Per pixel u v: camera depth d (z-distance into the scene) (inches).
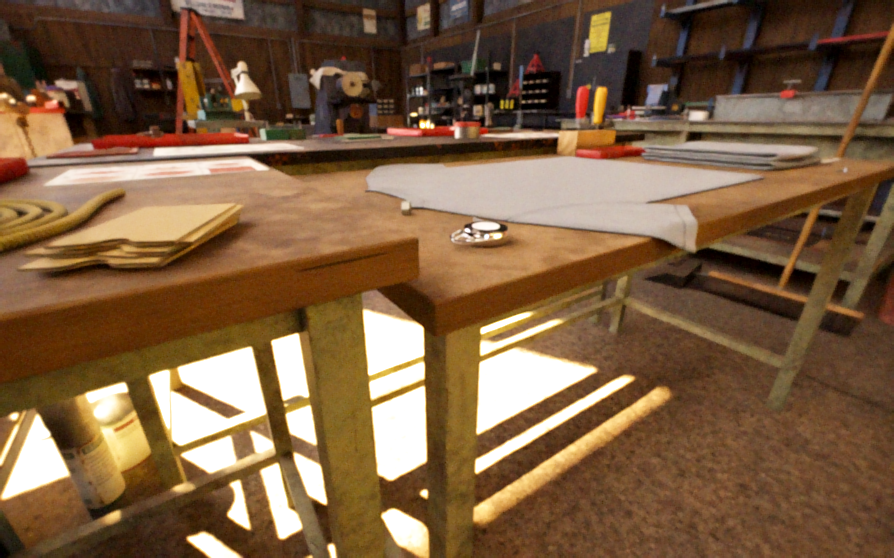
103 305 6.58
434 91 337.59
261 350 32.07
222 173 20.55
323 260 8.48
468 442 15.48
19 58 211.24
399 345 66.19
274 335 10.30
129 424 41.69
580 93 46.22
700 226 18.07
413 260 9.79
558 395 54.14
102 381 8.49
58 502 39.61
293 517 37.95
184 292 7.19
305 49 324.91
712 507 38.61
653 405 52.15
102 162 26.86
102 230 8.41
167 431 36.71
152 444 35.75
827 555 34.35
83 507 39.08
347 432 11.91
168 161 26.32
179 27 277.57
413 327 71.78
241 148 36.29
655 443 46.14
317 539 28.93
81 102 129.13
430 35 326.34
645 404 52.34
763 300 76.25
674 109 96.70
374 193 25.59
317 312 10.09
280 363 61.62
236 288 7.67
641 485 40.95
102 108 269.08
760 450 45.08
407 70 335.49
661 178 29.47
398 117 265.48
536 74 233.66
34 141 104.83
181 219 9.22
